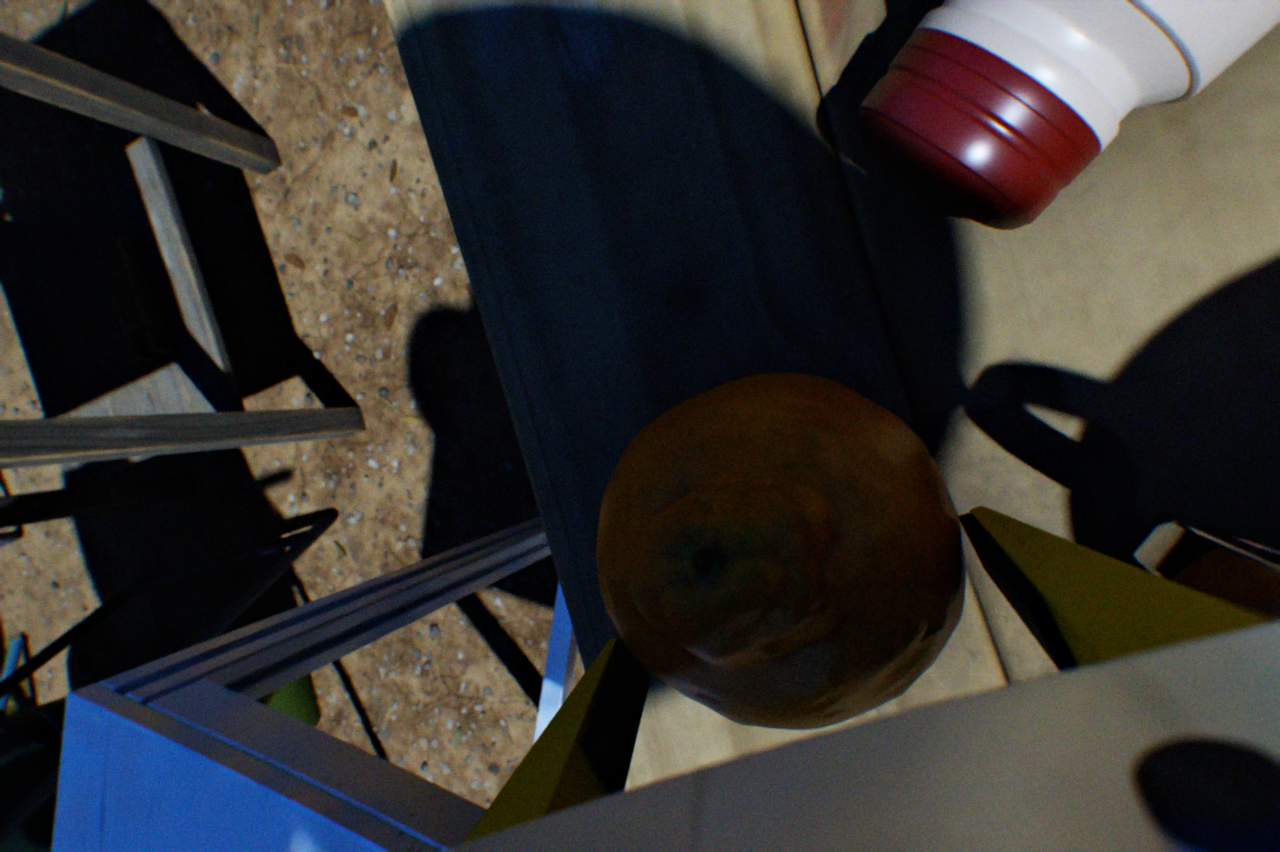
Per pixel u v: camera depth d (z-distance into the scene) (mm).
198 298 1172
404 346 1291
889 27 151
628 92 176
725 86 166
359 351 1337
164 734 406
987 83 111
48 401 1350
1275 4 104
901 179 153
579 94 181
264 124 1370
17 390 1763
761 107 163
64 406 1334
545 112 185
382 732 1400
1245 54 131
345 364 1354
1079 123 112
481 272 198
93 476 1323
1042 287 144
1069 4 105
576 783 108
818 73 158
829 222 159
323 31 1291
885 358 157
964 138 113
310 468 1416
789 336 165
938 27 117
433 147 201
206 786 390
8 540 1774
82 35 1537
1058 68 108
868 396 159
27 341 1355
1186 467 138
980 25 111
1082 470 145
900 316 155
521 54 187
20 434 866
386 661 1379
